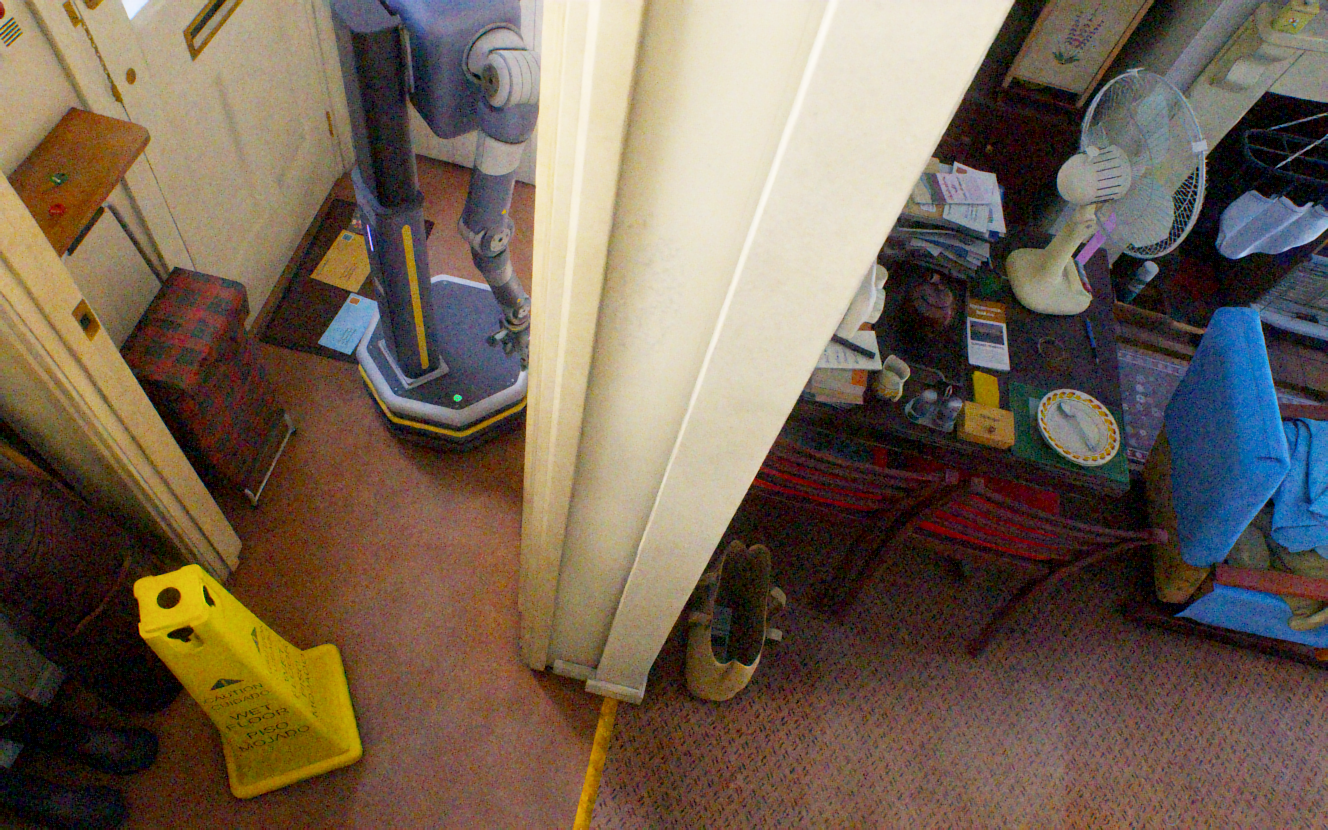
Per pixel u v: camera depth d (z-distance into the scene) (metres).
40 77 1.599
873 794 2.277
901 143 0.705
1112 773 2.393
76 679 1.858
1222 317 2.152
